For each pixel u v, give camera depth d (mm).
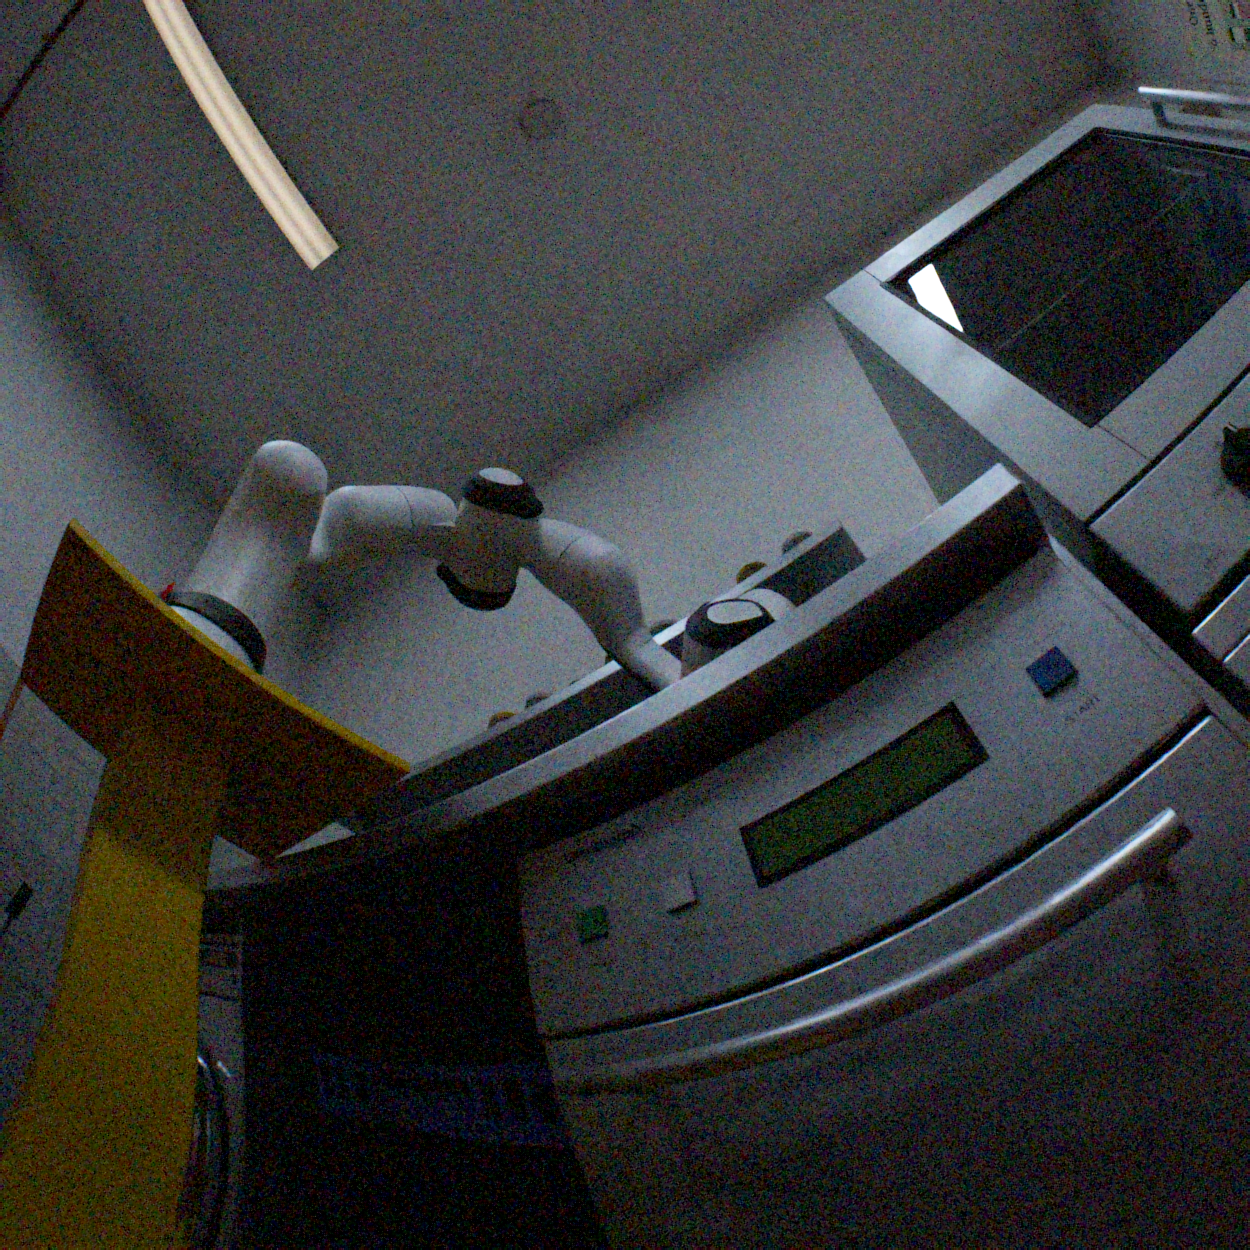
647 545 1657
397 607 1992
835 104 2279
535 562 881
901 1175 91
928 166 2444
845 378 1832
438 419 2178
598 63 2024
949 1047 172
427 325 2085
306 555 683
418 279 2038
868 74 2282
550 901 339
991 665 369
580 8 1961
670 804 385
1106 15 2341
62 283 1605
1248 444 387
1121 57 2409
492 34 1906
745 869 320
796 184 2319
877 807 322
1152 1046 117
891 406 981
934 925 245
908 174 2430
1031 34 2419
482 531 855
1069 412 549
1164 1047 113
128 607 315
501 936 451
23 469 1143
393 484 2189
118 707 324
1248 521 370
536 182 2070
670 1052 212
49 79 1415
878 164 2386
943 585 434
